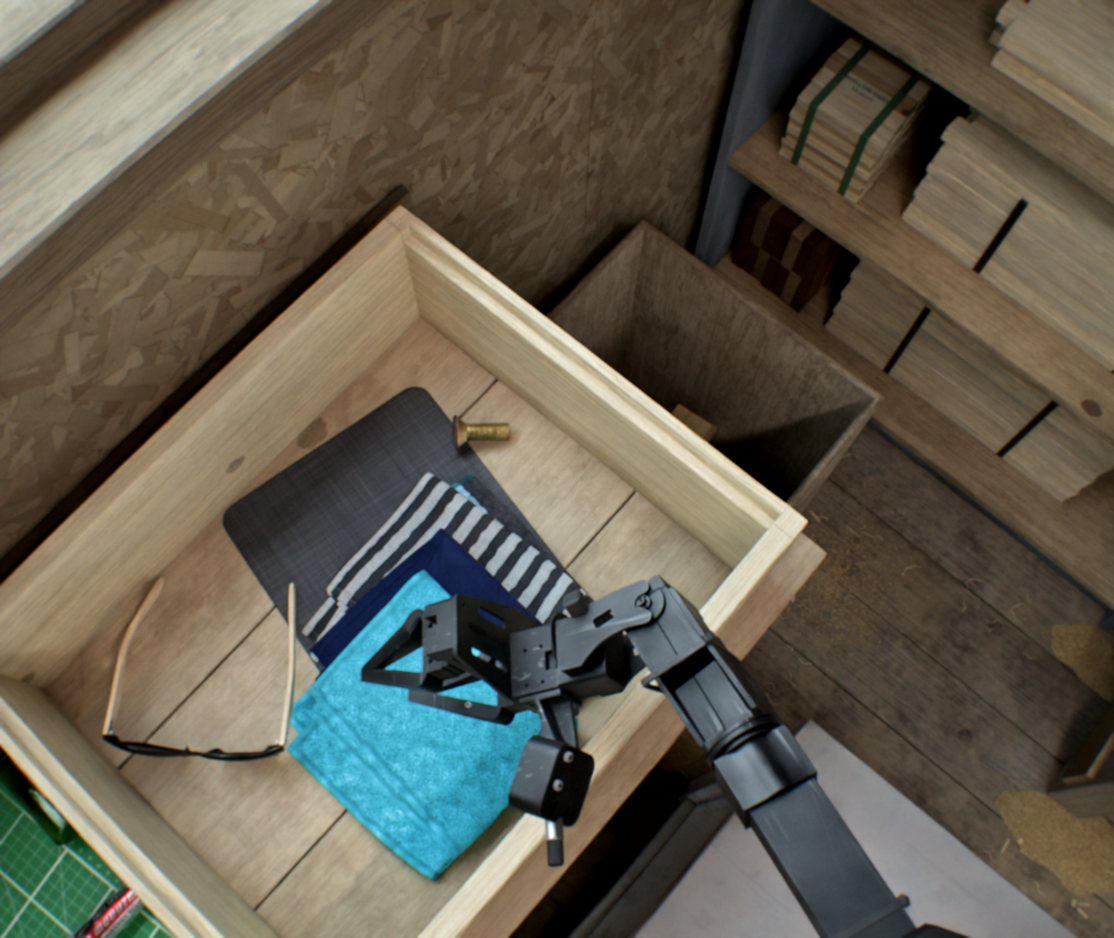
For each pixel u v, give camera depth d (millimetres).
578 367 828
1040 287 1401
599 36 1076
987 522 1828
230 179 766
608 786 844
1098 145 1106
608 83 1168
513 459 940
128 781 835
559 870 821
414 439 944
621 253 1414
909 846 875
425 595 851
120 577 849
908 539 1816
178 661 875
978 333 1438
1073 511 1740
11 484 786
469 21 873
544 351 832
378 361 972
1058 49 1080
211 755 802
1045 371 1420
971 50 1148
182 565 904
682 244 1827
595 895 1613
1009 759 1687
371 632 851
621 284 1505
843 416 1426
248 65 673
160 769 844
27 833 820
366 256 842
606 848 1637
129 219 679
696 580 904
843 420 1434
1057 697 1722
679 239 1792
